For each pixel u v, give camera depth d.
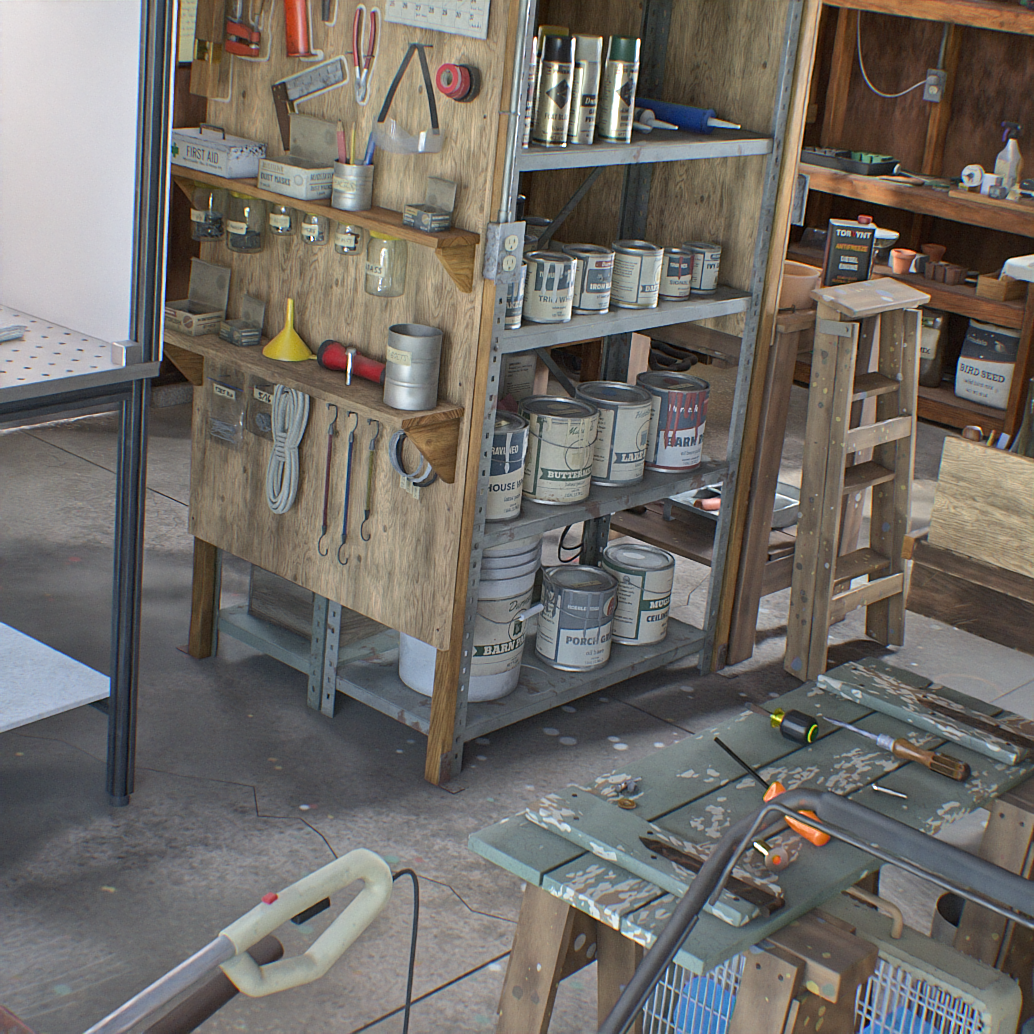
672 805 2.399
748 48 4.246
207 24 3.841
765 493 4.505
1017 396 6.669
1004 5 6.620
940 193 6.781
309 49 3.722
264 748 3.945
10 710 3.474
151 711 4.055
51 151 3.491
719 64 4.304
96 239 3.454
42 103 3.482
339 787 3.815
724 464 4.393
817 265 7.126
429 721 3.914
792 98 4.146
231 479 4.107
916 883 3.679
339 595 3.934
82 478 5.437
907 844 1.794
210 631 4.330
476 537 3.749
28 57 3.484
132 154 3.349
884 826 1.812
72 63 3.408
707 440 6.453
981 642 4.927
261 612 4.330
